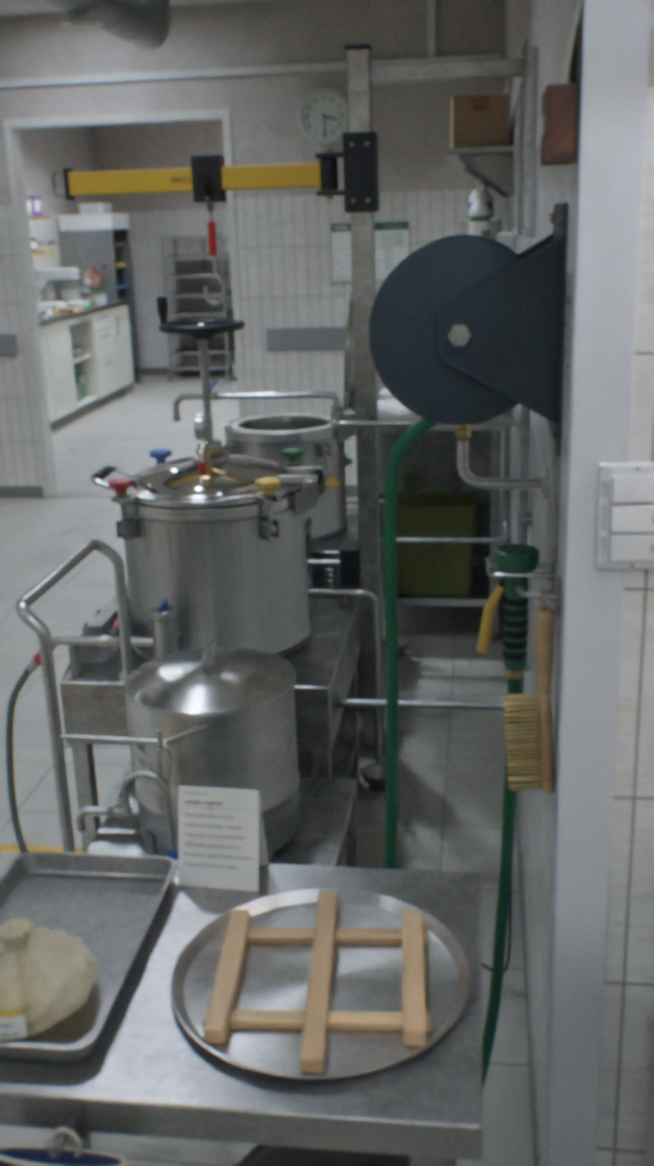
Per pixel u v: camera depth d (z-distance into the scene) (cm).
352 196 305.8
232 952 124.3
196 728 206.1
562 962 149.0
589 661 136.0
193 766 210.6
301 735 264.7
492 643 439.7
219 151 1170.1
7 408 686.4
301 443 367.2
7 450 694.5
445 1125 102.7
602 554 130.9
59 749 205.7
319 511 376.4
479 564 463.1
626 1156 158.1
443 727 369.4
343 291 640.2
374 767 334.8
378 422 319.4
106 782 340.6
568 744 139.6
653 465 127.2
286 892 136.5
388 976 122.5
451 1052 111.3
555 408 152.0
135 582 276.7
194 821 139.7
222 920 132.1
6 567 559.3
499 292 148.4
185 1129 106.5
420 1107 104.6
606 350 124.8
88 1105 107.1
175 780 212.6
